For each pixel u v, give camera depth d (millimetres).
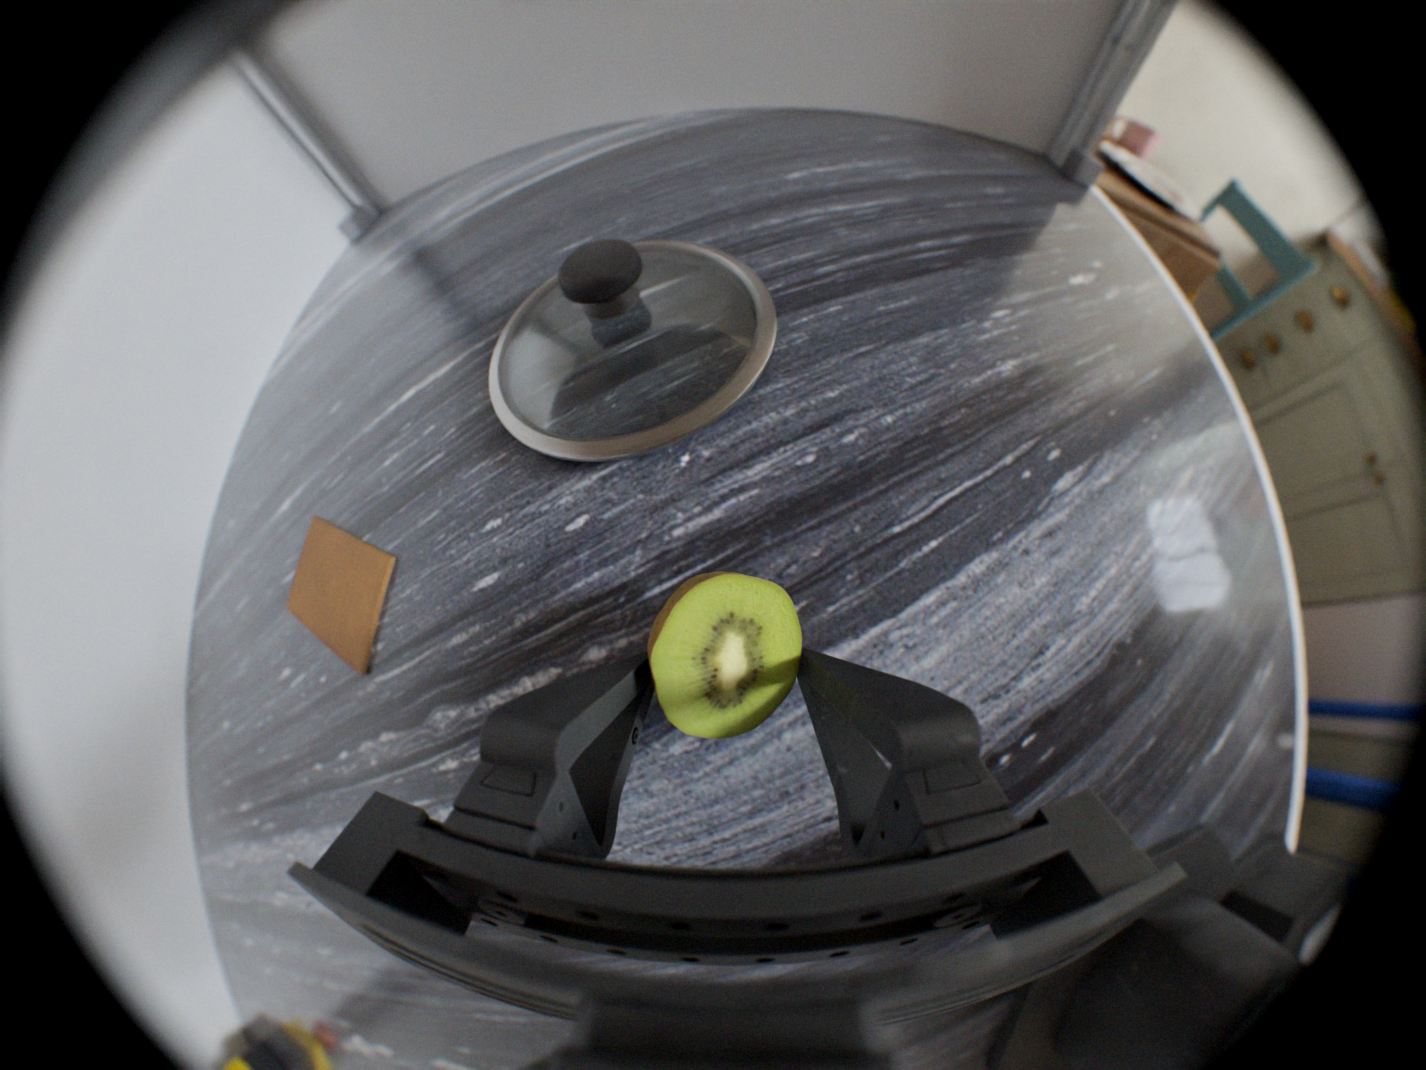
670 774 136
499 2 141
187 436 191
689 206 227
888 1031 84
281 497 210
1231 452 129
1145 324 164
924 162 231
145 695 134
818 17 172
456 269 246
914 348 173
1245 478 123
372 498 190
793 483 161
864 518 154
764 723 138
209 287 172
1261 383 482
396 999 101
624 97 276
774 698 120
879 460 160
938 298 181
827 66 225
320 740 154
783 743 135
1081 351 163
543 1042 95
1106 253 187
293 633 175
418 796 141
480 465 183
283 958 103
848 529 154
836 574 150
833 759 93
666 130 283
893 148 241
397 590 171
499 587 164
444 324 224
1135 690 114
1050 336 168
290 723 159
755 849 124
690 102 285
